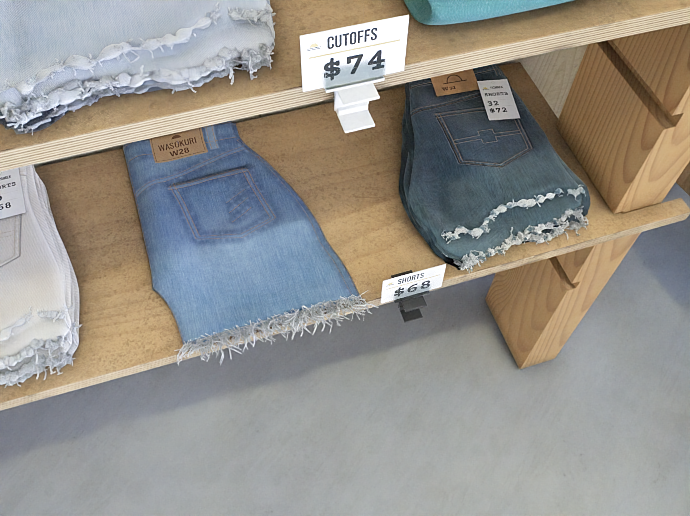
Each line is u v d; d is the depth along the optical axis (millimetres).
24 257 890
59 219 1007
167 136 1082
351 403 1485
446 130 1054
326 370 1525
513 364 1543
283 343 1559
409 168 1047
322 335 1572
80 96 533
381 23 536
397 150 1094
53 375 875
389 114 1137
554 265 1258
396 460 1420
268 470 1403
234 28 571
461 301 1628
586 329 1595
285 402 1483
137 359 889
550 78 1294
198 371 1517
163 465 1403
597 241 1021
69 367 881
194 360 1531
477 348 1562
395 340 1569
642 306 1631
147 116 553
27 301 861
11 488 1370
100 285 948
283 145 1095
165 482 1385
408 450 1432
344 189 1049
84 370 879
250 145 1093
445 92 1099
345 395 1494
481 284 1655
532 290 1366
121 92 565
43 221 926
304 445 1433
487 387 1511
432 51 602
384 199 1040
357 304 925
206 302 923
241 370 1521
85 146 553
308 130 1114
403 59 572
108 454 1413
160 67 553
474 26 622
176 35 550
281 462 1412
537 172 1020
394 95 1161
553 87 1320
